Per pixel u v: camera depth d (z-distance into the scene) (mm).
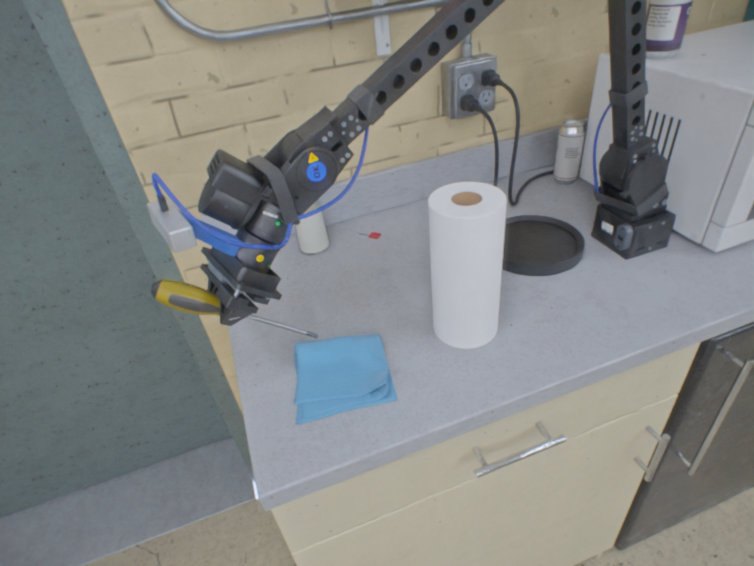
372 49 910
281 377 718
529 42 1011
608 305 769
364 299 844
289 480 583
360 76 930
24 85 979
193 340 1136
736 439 1105
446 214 597
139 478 1657
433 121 1036
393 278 884
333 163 559
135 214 929
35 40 946
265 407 676
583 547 1161
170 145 882
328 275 913
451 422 626
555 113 1131
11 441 1438
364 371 700
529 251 880
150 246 974
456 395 659
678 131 822
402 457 628
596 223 904
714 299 755
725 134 748
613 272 833
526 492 878
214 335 1148
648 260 849
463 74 941
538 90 1082
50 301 1244
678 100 805
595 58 1087
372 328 783
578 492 962
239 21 812
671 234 904
